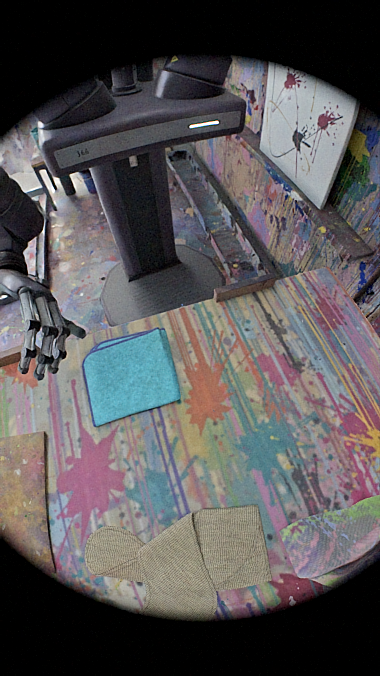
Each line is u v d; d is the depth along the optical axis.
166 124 0.450
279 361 0.403
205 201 1.856
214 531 0.287
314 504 0.308
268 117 0.929
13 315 1.378
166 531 0.285
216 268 1.215
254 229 1.649
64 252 1.609
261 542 0.286
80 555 0.275
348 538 0.278
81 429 0.350
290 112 0.799
